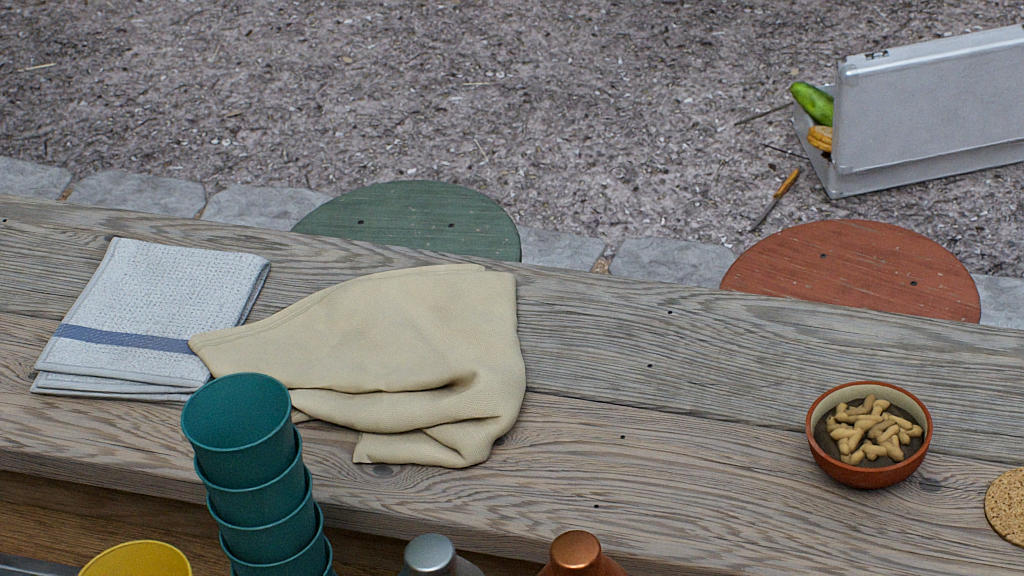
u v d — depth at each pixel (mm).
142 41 4273
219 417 1559
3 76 4200
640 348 1830
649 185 3757
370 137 3939
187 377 1805
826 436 1658
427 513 1684
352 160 3882
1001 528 1621
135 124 4028
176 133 3993
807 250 2417
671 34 4159
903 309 2322
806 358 1805
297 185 3830
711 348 1824
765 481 1688
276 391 1542
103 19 4354
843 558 1615
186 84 4131
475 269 1926
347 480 1721
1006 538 1615
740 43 4116
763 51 4087
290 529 1564
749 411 1756
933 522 1639
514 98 4013
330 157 3895
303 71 4140
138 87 4133
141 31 4305
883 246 2414
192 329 1860
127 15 4360
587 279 1912
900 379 1775
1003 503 1642
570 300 1889
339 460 1741
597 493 1690
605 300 1886
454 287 1879
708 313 1862
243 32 4275
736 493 1679
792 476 1690
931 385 1766
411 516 1685
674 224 3660
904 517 1645
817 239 2433
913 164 3662
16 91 4152
